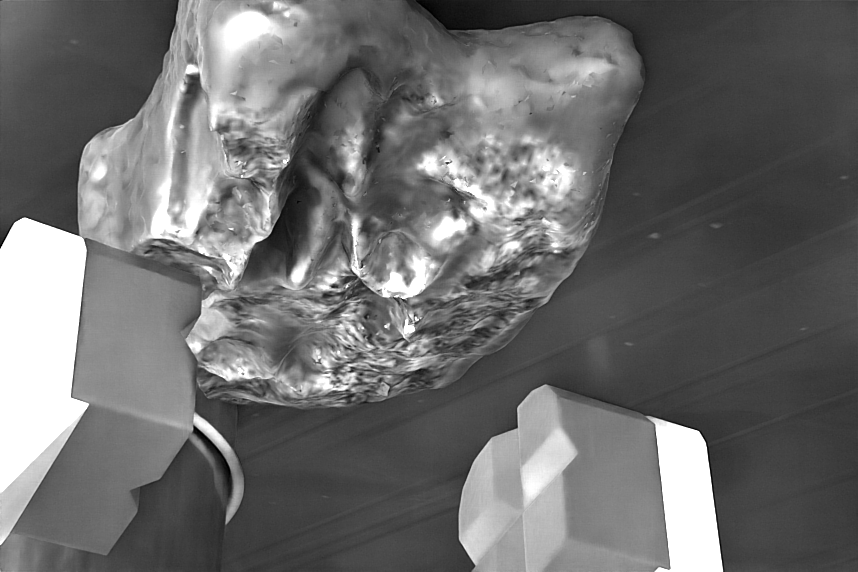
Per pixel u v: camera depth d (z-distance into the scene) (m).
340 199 0.183
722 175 0.210
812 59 0.192
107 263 0.169
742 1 0.184
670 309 0.236
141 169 0.185
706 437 0.266
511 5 0.186
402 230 0.186
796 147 0.205
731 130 0.203
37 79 0.200
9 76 0.200
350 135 0.177
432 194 0.185
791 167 0.208
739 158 0.207
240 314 0.202
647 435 0.186
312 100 0.172
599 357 0.247
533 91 0.177
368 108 0.176
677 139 0.205
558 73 0.177
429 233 0.186
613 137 0.180
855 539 0.294
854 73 0.193
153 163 0.183
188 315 0.170
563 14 0.187
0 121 0.207
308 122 0.175
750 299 0.233
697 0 0.185
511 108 0.177
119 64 0.197
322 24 0.166
